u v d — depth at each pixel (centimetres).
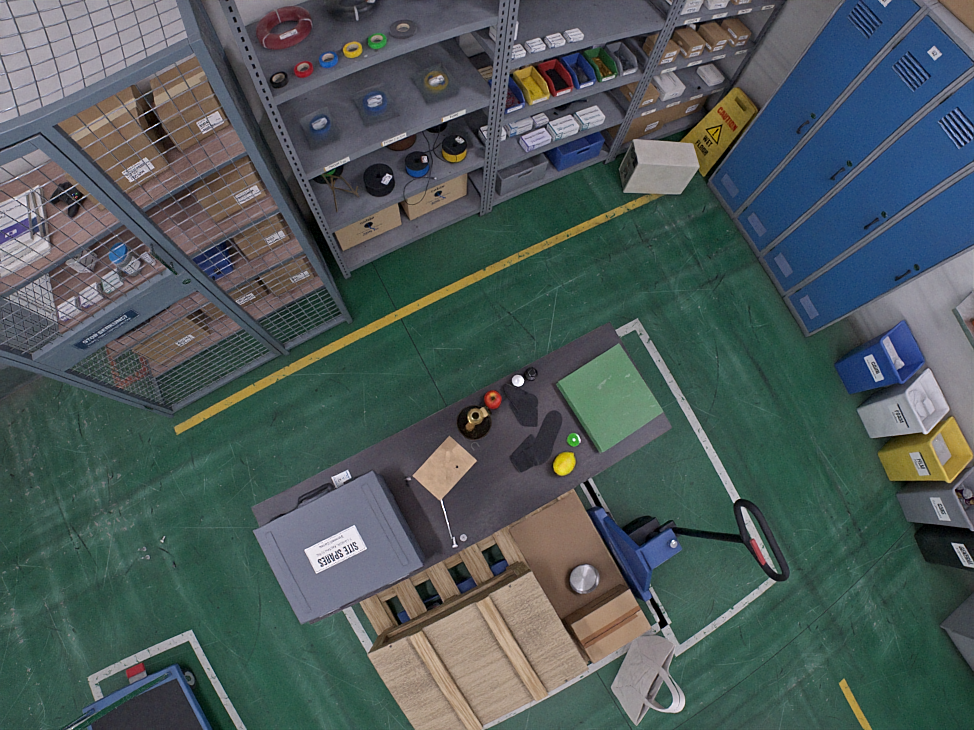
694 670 247.2
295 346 271.3
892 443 280.0
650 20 204.6
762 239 298.2
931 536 258.2
